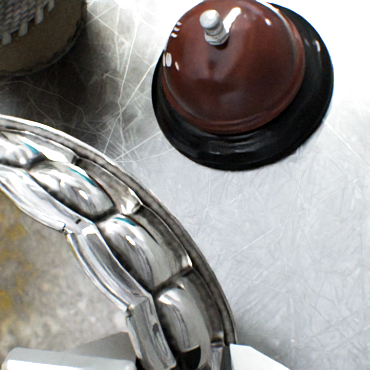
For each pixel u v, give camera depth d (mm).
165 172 437
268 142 419
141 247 271
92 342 258
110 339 264
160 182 436
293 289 401
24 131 319
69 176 275
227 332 306
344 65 431
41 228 308
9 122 320
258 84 398
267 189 420
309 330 393
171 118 433
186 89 405
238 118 408
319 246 405
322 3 446
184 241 307
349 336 388
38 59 465
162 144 442
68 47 473
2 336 317
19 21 421
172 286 276
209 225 422
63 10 446
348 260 399
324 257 403
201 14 408
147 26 467
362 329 388
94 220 271
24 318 314
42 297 311
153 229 307
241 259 412
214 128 414
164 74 420
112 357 246
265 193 420
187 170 434
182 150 433
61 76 471
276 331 397
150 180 438
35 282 311
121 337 267
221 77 396
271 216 415
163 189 434
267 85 400
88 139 454
